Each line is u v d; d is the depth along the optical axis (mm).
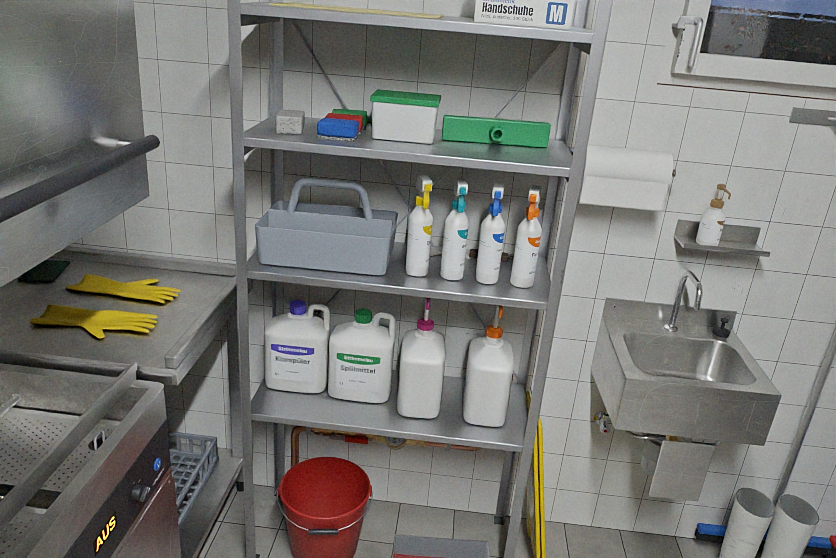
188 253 2124
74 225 1132
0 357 1619
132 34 1255
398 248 1964
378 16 1461
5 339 1651
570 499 2364
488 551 2247
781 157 1839
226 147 1975
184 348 1621
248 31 1840
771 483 2260
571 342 2121
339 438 2238
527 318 2088
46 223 1053
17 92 952
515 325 2116
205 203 2051
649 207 1800
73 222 1128
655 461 2001
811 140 1814
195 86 1913
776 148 1831
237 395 2258
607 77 1800
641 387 1728
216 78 1898
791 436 2181
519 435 1913
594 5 1733
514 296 1711
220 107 1930
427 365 1875
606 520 2386
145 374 1598
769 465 2233
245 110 1927
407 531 2314
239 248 1704
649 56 1769
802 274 1964
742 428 1749
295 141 1596
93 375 1589
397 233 2032
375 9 1691
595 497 2350
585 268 2020
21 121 967
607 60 1783
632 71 1788
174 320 1808
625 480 2310
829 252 1930
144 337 1713
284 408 1948
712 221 1847
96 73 1149
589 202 1810
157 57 1890
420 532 2314
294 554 2143
